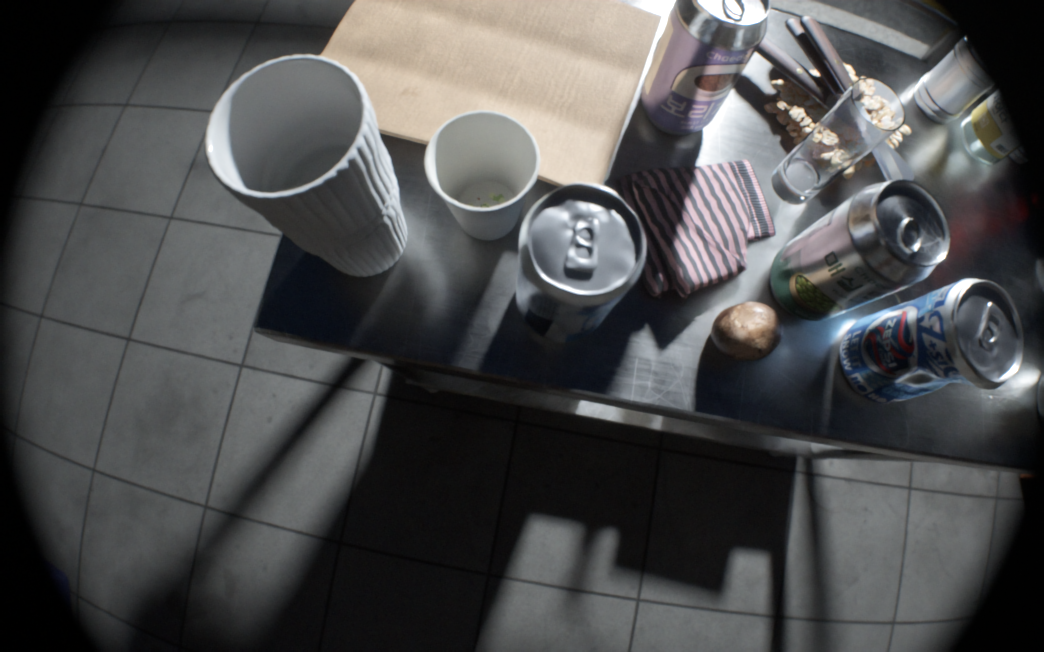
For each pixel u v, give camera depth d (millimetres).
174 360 947
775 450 788
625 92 389
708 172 372
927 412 343
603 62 396
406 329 345
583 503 913
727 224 362
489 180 366
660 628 865
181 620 834
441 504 904
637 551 896
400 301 350
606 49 396
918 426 341
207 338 959
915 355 272
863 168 389
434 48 392
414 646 846
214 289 983
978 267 373
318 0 1163
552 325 311
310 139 286
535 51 396
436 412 942
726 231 360
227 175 223
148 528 870
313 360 957
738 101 398
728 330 326
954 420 342
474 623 859
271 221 248
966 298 248
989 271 373
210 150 216
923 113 407
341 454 919
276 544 877
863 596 882
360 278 353
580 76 390
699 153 385
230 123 232
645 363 345
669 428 790
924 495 930
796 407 341
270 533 881
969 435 340
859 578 891
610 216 250
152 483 890
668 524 908
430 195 369
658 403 339
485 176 361
